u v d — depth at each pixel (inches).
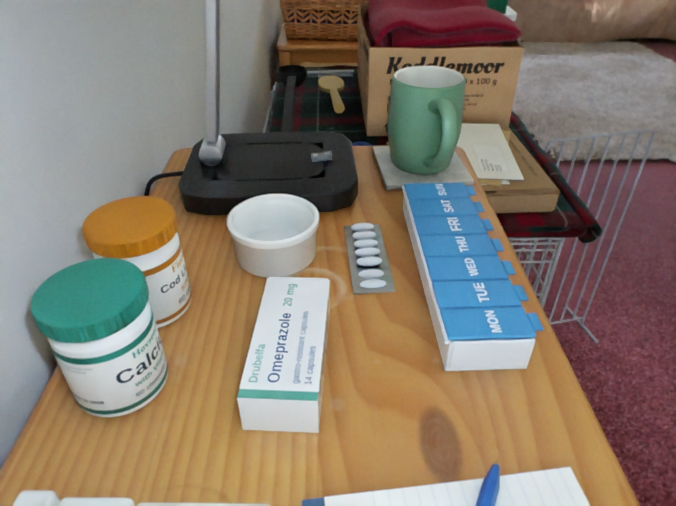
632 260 64.19
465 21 38.55
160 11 26.06
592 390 48.18
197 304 15.95
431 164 20.80
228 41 43.79
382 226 19.42
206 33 18.45
